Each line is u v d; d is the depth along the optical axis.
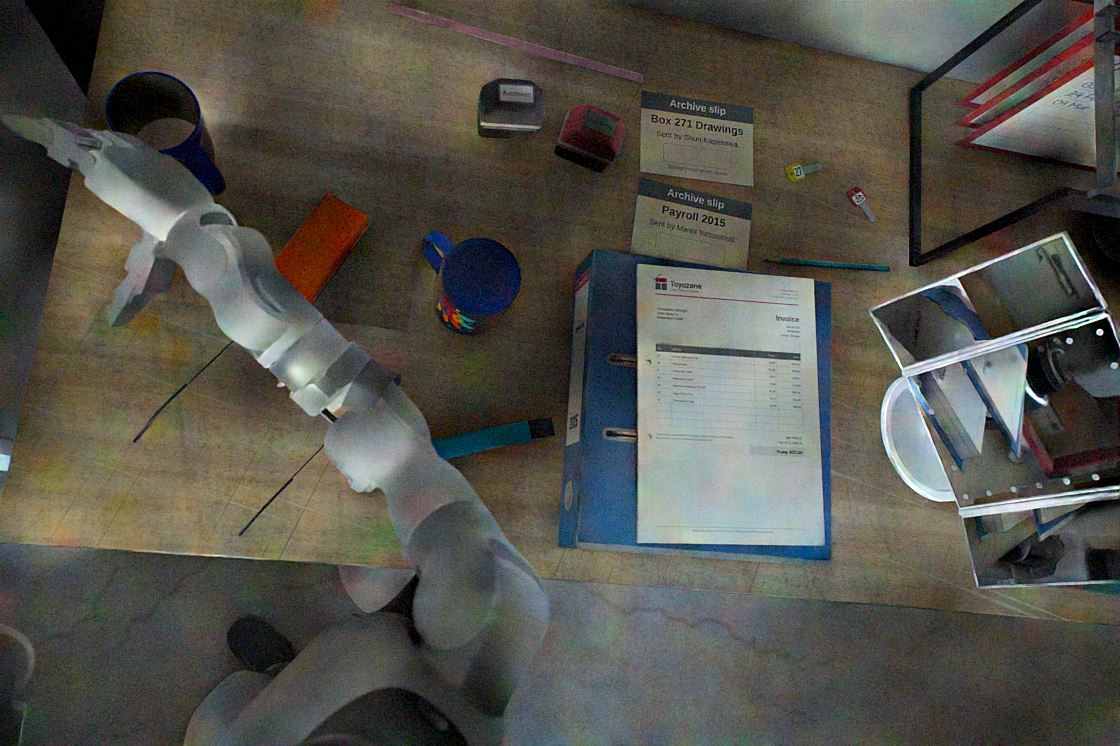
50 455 0.856
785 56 1.145
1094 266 1.205
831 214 1.119
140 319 0.897
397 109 1.004
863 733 1.807
